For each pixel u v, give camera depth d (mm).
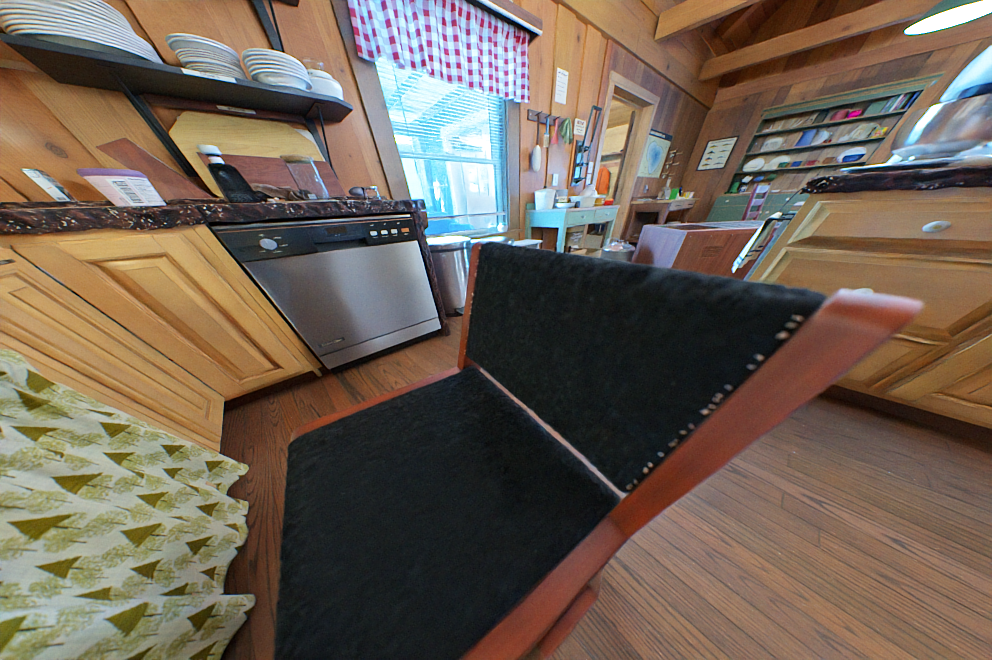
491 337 424
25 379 409
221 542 503
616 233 3663
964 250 571
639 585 497
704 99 3358
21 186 782
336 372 1186
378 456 364
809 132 3052
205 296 742
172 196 857
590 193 2469
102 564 357
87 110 784
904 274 638
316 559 262
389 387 1085
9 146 743
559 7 1573
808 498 624
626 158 3114
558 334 297
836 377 143
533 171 2069
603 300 244
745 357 172
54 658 260
